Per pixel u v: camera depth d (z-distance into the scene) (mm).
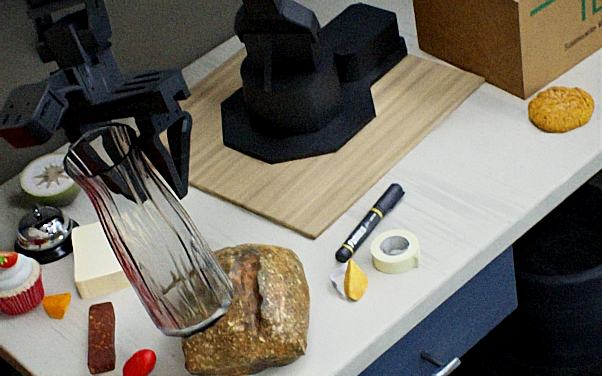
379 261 1439
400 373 1449
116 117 1089
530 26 1584
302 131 1640
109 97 1065
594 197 2139
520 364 2142
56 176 1627
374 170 1576
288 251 1420
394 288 1425
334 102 1646
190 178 1629
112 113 1084
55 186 1614
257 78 1629
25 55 1664
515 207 1492
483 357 2169
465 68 1711
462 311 1489
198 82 1794
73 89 1048
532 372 2125
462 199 1519
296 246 1507
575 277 2017
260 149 1635
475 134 1610
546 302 2045
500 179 1535
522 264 2048
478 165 1562
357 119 1647
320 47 1658
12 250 1596
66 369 1419
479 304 1509
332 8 1898
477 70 1691
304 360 1366
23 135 1012
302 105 1614
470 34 1661
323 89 1620
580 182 1542
